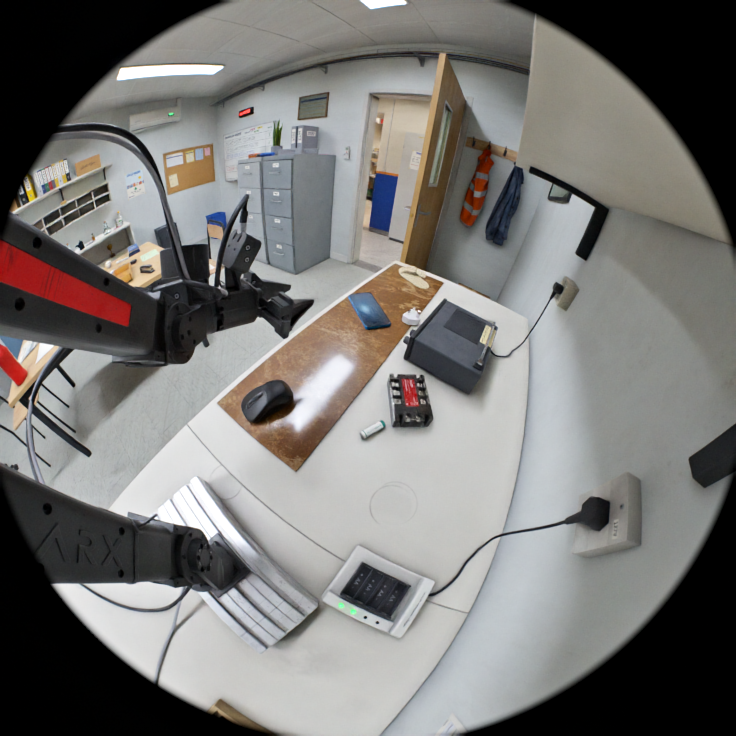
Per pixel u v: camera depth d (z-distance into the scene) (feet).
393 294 2.424
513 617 0.464
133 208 6.274
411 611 0.628
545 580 0.497
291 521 0.965
